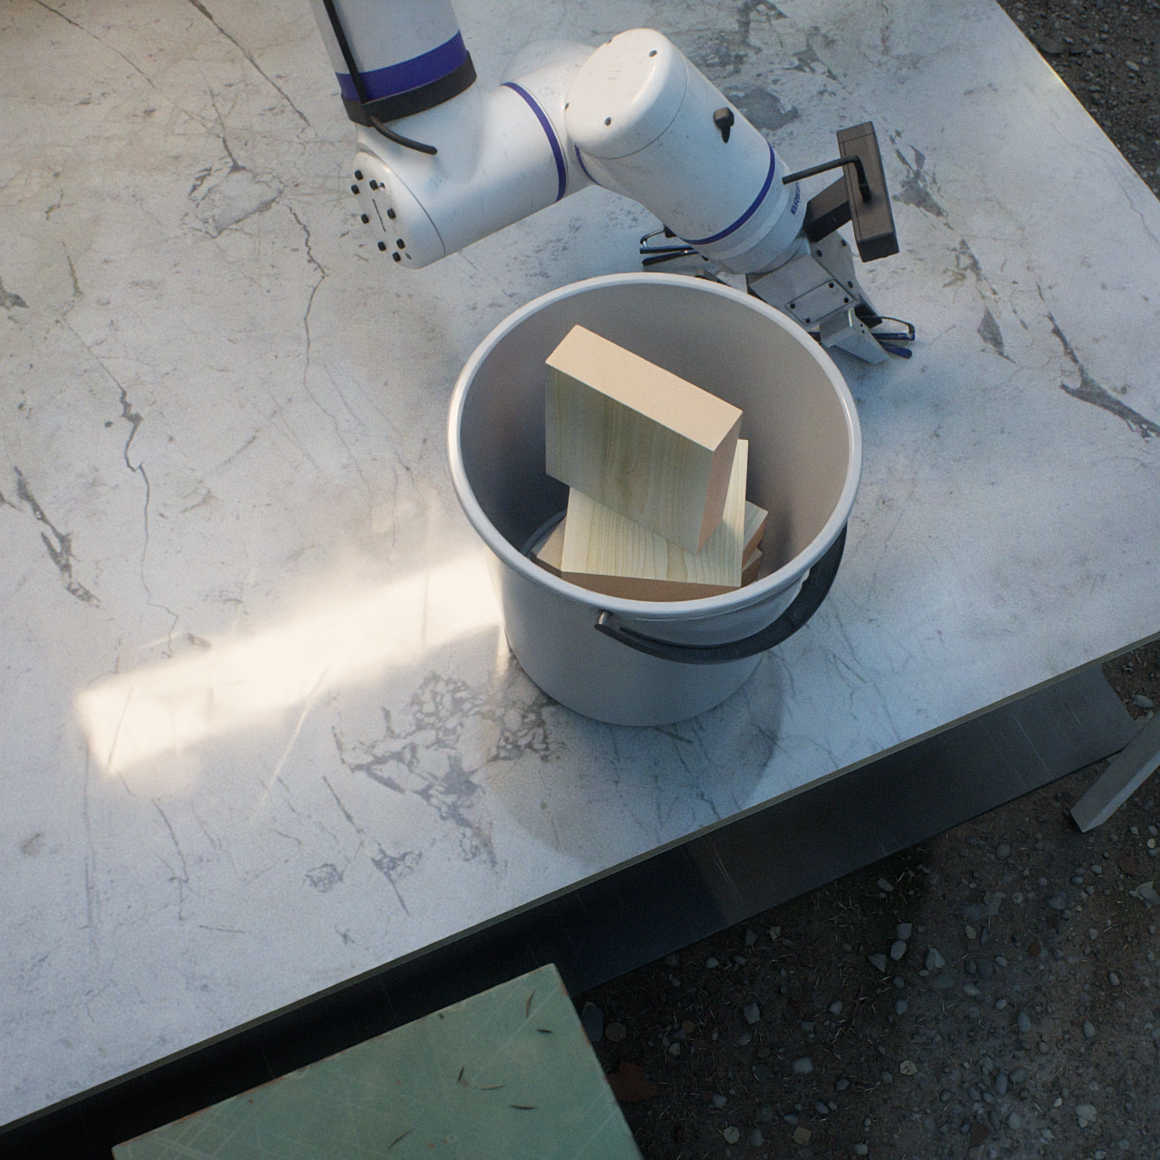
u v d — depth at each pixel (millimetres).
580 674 1061
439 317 1301
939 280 1354
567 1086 734
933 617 1207
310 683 1150
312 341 1282
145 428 1236
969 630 1205
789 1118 1819
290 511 1211
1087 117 1455
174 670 1147
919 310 1337
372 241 1332
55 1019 1032
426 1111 725
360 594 1184
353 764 1125
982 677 1188
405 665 1161
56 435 1228
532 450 1121
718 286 1022
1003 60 1481
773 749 1151
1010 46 1490
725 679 1096
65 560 1181
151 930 1063
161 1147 710
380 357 1280
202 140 1372
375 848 1099
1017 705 1815
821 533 946
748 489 1164
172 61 1412
